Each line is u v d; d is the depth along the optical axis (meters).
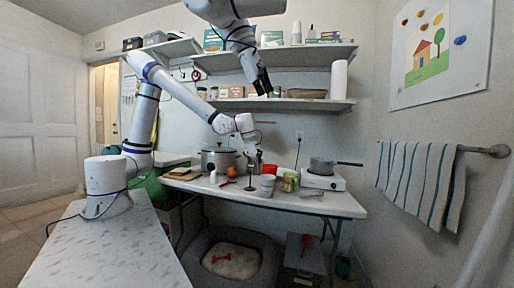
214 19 0.316
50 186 1.477
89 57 1.679
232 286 0.742
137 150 0.724
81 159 1.771
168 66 1.338
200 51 1.150
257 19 1.119
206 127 1.303
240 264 0.921
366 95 0.977
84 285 0.287
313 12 1.013
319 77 1.045
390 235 0.658
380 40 0.859
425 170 0.447
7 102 1.143
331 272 0.709
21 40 1.236
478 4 0.334
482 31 0.329
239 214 1.291
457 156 0.365
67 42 1.589
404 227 0.579
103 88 2.064
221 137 1.273
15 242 0.846
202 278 0.771
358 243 0.960
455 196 0.357
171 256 0.412
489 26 0.313
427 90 0.510
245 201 0.674
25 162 1.283
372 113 0.954
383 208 0.744
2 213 1.097
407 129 0.621
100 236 0.443
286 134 1.137
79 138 1.737
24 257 0.759
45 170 1.434
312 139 1.093
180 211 0.932
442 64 0.446
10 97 1.158
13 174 1.205
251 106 1.093
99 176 0.530
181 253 1.018
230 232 1.154
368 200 0.912
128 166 0.653
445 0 0.427
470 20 0.356
